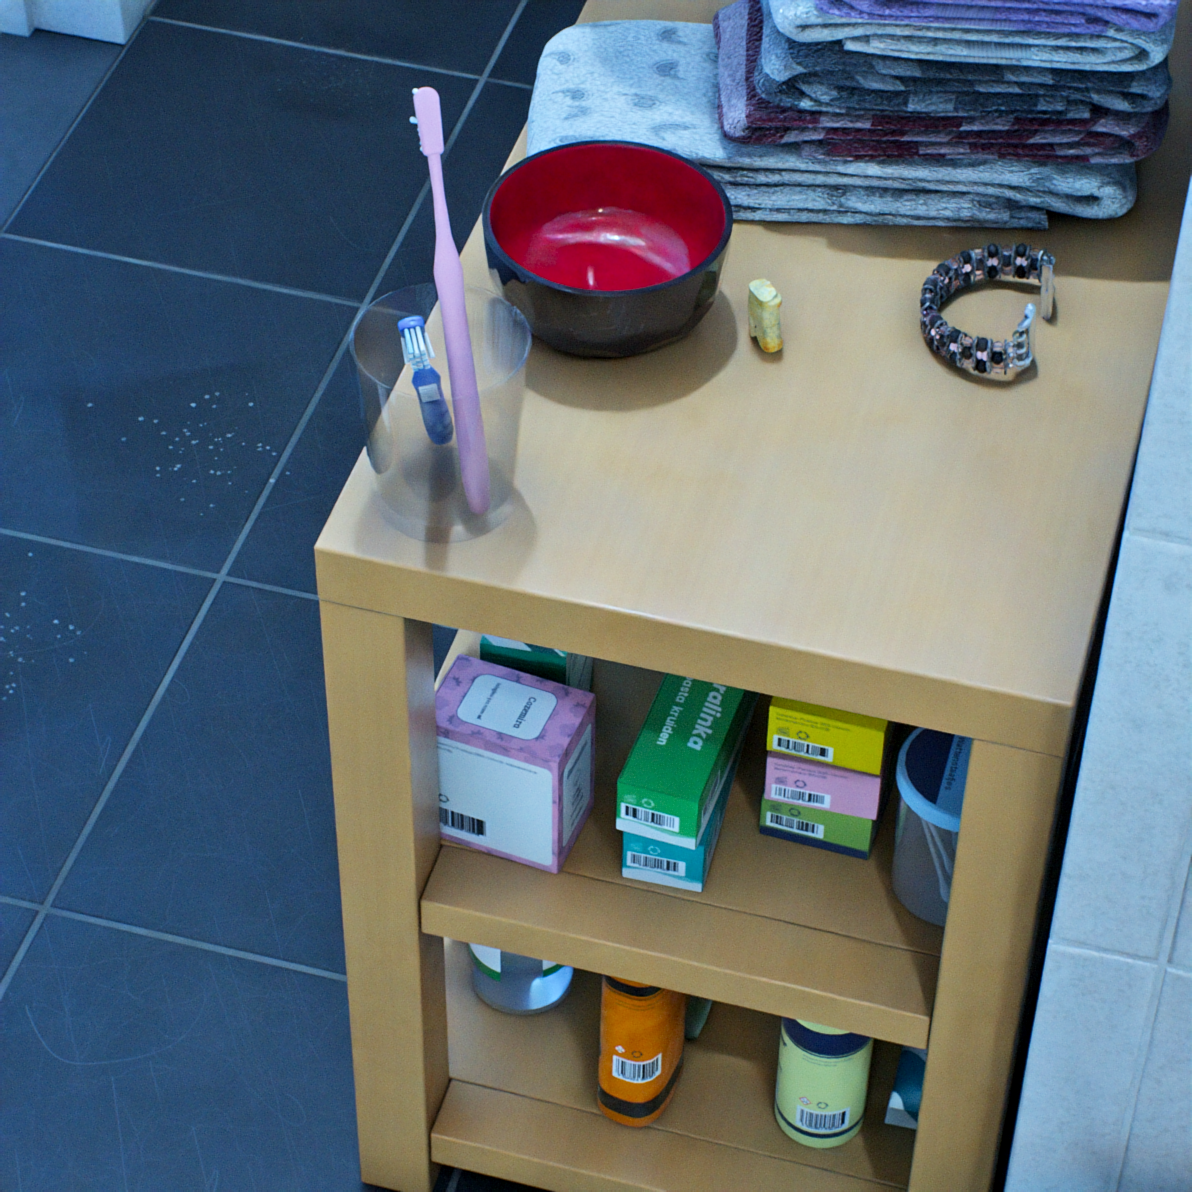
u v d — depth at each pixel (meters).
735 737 1.548
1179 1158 1.440
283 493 2.130
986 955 1.441
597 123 1.538
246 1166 1.736
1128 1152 1.448
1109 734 1.260
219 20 2.531
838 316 1.493
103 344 2.239
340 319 2.264
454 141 2.420
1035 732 1.329
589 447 1.424
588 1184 1.669
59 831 1.909
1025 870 1.392
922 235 1.539
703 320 1.490
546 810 1.517
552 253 1.503
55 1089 1.771
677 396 1.450
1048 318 1.493
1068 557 1.376
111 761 1.951
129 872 1.886
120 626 2.036
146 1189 1.724
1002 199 1.536
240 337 2.248
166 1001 1.817
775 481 1.409
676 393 1.451
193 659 2.015
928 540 1.383
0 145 2.406
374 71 2.485
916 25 1.473
